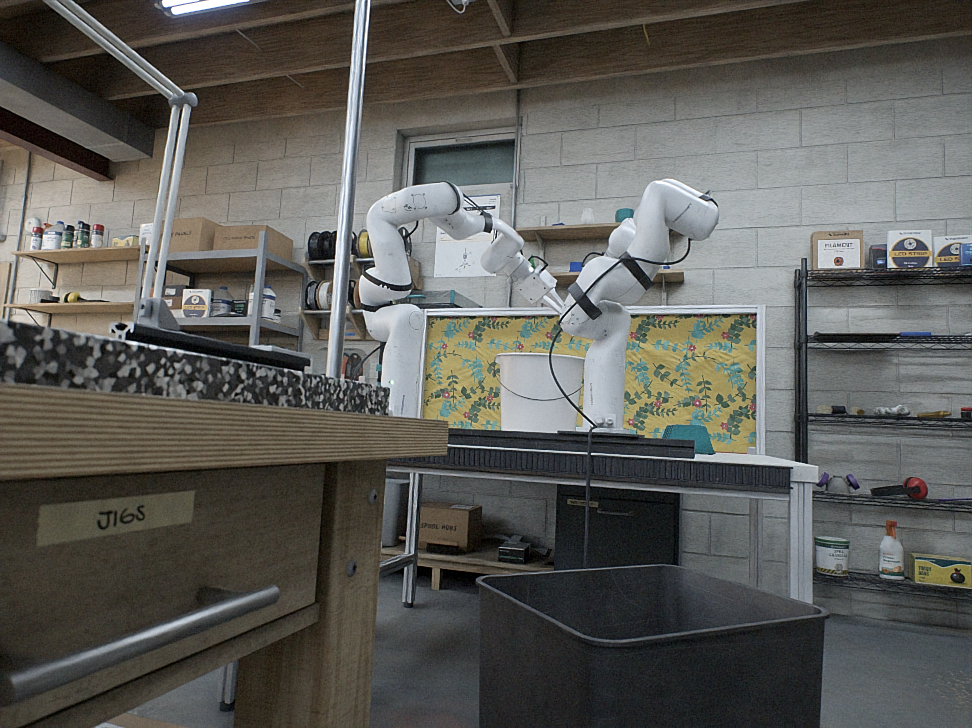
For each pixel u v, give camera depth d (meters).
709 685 0.642
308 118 4.118
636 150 3.435
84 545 0.324
